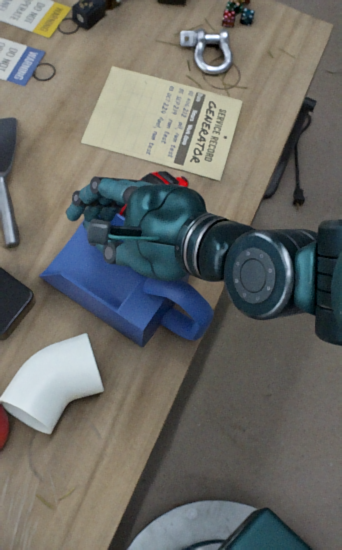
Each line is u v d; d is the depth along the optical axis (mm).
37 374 734
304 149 1963
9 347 812
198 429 1644
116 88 959
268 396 1685
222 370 1703
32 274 848
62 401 743
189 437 1635
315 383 1704
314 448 1642
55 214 881
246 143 940
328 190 1916
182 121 945
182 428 1643
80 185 899
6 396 728
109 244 709
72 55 980
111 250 706
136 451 776
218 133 941
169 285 726
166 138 932
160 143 929
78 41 991
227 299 1774
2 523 735
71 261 855
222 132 942
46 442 773
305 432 1656
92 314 834
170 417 1651
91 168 910
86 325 828
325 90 2051
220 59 993
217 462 1617
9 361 805
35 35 991
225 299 1774
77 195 695
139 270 650
